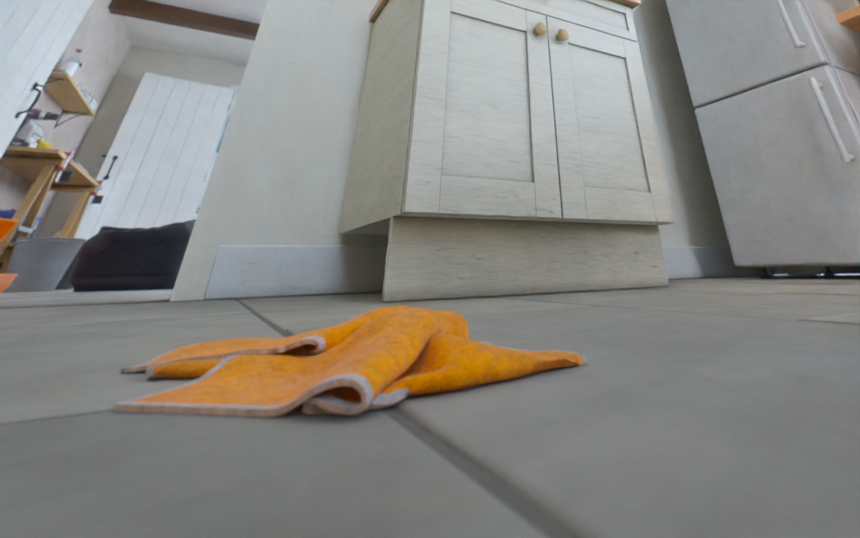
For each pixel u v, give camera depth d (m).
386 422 0.171
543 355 0.256
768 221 1.626
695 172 2.228
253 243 1.184
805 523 0.096
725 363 0.254
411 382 0.196
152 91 4.640
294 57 1.472
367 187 1.135
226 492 0.119
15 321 0.633
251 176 1.253
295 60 1.469
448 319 0.269
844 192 1.448
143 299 1.171
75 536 0.100
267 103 1.364
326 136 1.407
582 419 0.165
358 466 0.133
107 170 4.160
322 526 0.102
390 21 1.413
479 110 1.069
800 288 0.988
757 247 1.636
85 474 0.131
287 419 0.177
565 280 1.035
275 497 0.115
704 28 2.092
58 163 2.747
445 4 1.160
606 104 1.305
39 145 2.670
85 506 0.113
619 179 1.193
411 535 0.097
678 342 0.327
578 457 0.132
